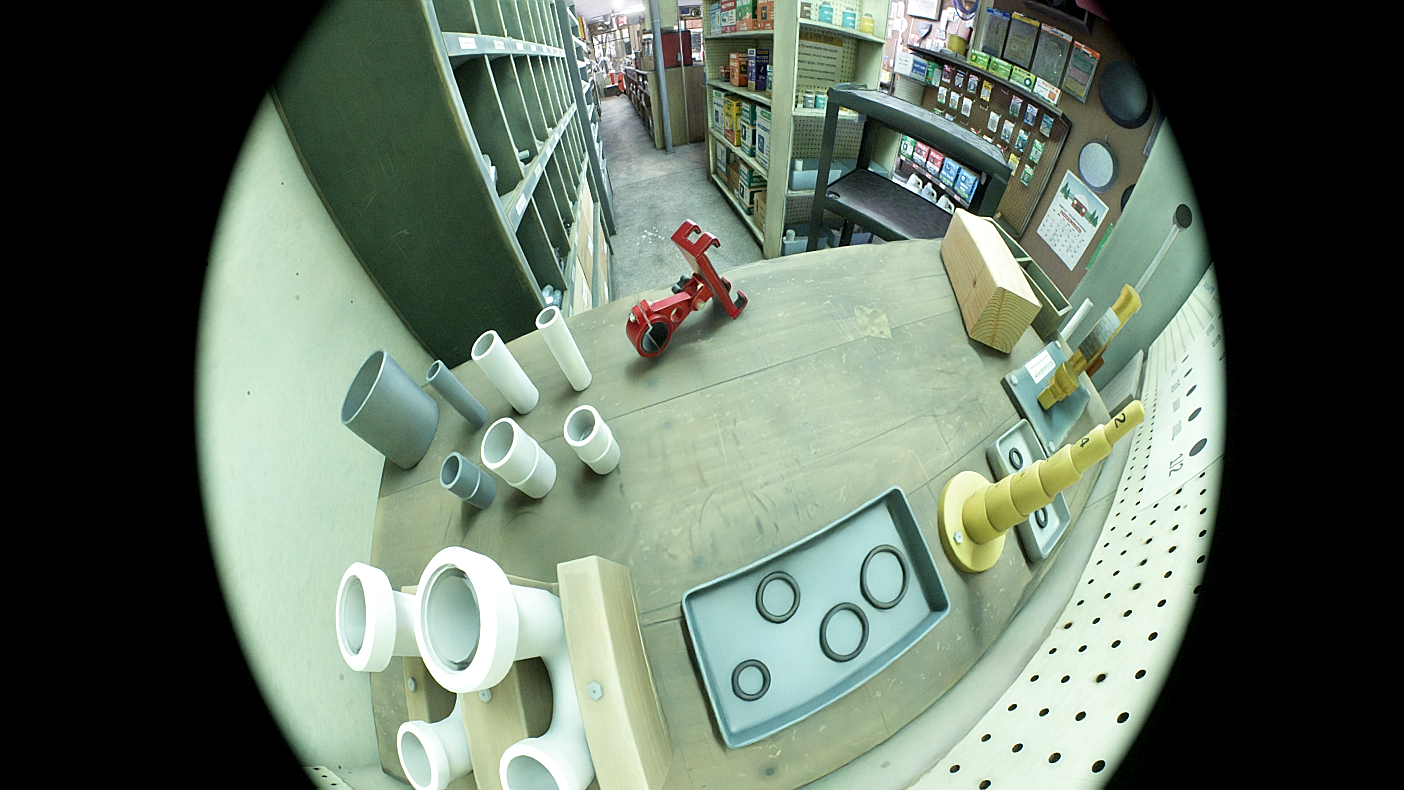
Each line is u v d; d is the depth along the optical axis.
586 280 1.164
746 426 0.280
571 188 0.986
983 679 0.127
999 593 0.172
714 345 0.330
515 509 0.246
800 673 0.172
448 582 0.091
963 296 0.339
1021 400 0.256
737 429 0.279
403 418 0.240
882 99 0.749
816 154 1.443
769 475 0.255
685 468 0.263
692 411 0.291
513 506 0.247
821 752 0.139
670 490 0.253
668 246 2.048
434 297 0.392
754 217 1.985
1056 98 0.604
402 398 0.238
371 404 0.195
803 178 1.362
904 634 0.173
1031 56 0.656
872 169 1.520
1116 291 0.289
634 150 3.453
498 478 0.262
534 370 0.330
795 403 0.289
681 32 2.295
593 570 0.154
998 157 0.539
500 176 0.452
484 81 0.304
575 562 0.156
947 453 0.249
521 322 0.517
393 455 0.238
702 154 3.116
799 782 0.129
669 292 0.380
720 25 1.345
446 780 0.059
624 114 5.230
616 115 5.295
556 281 0.692
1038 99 0.716
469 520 0.239
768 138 1.424
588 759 0.099
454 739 0.085
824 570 0.209
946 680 0.148
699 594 0.207
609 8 5.199
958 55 1.134
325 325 0.199
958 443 0.252
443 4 0.157
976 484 0.217
